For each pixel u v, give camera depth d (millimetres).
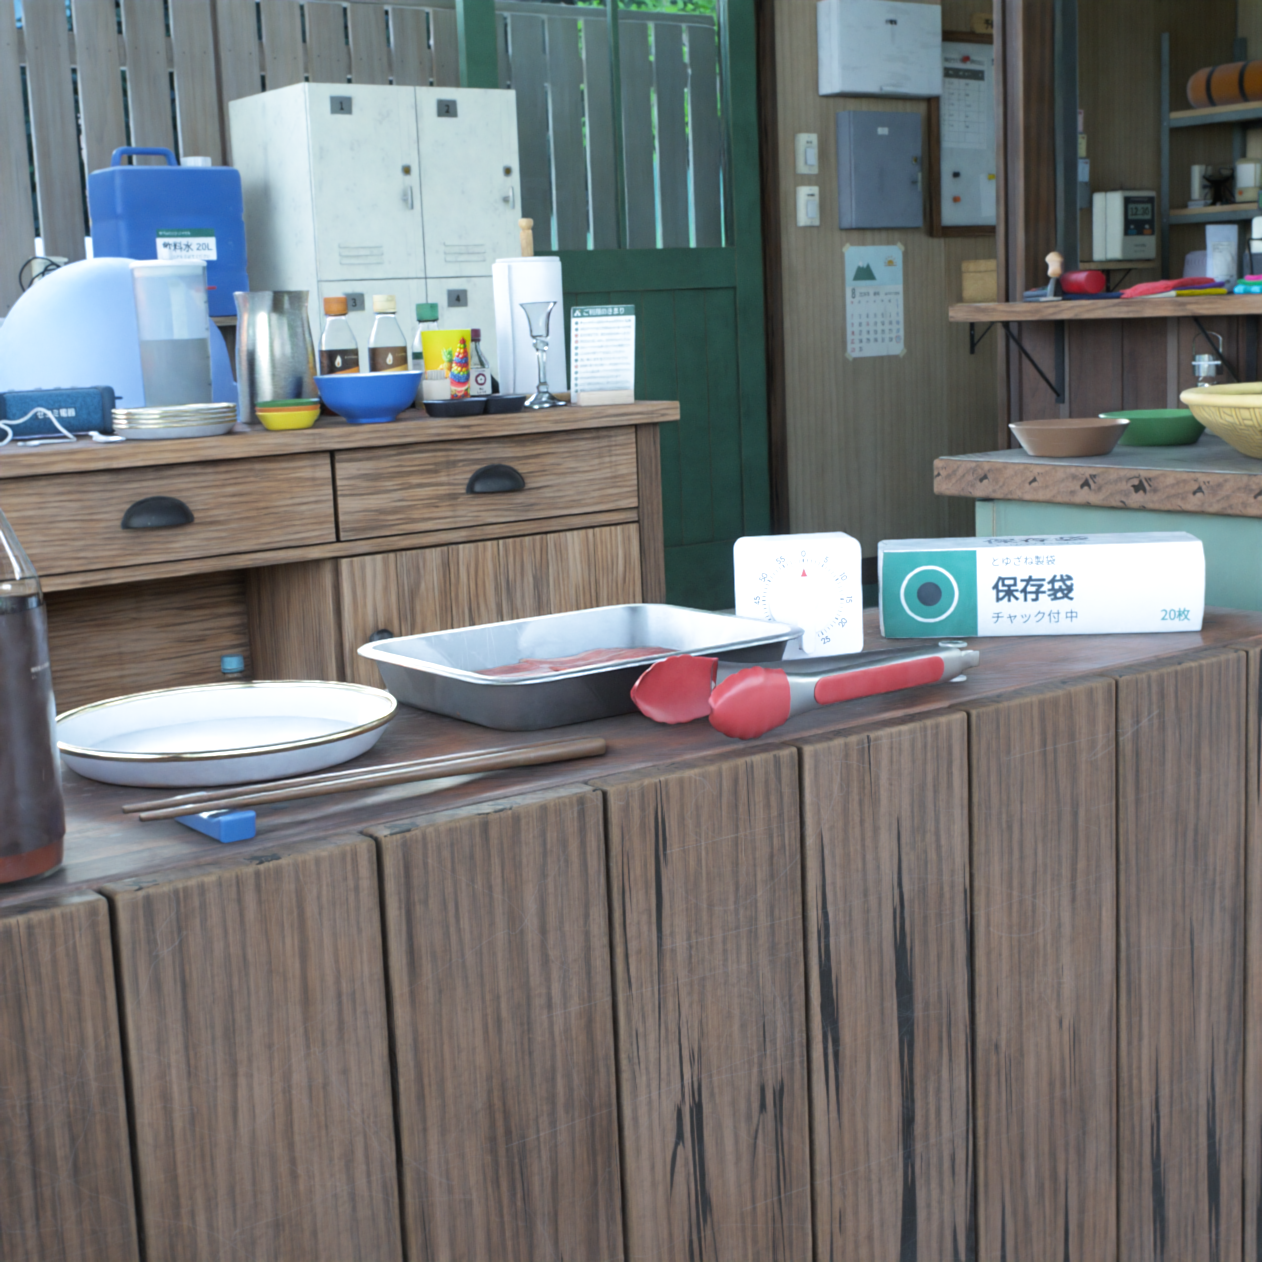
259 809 844
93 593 2904
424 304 3143
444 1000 821
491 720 978
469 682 967
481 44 5311
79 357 3544
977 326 6629
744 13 5788
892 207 6236
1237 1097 1160
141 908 736
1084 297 4713
